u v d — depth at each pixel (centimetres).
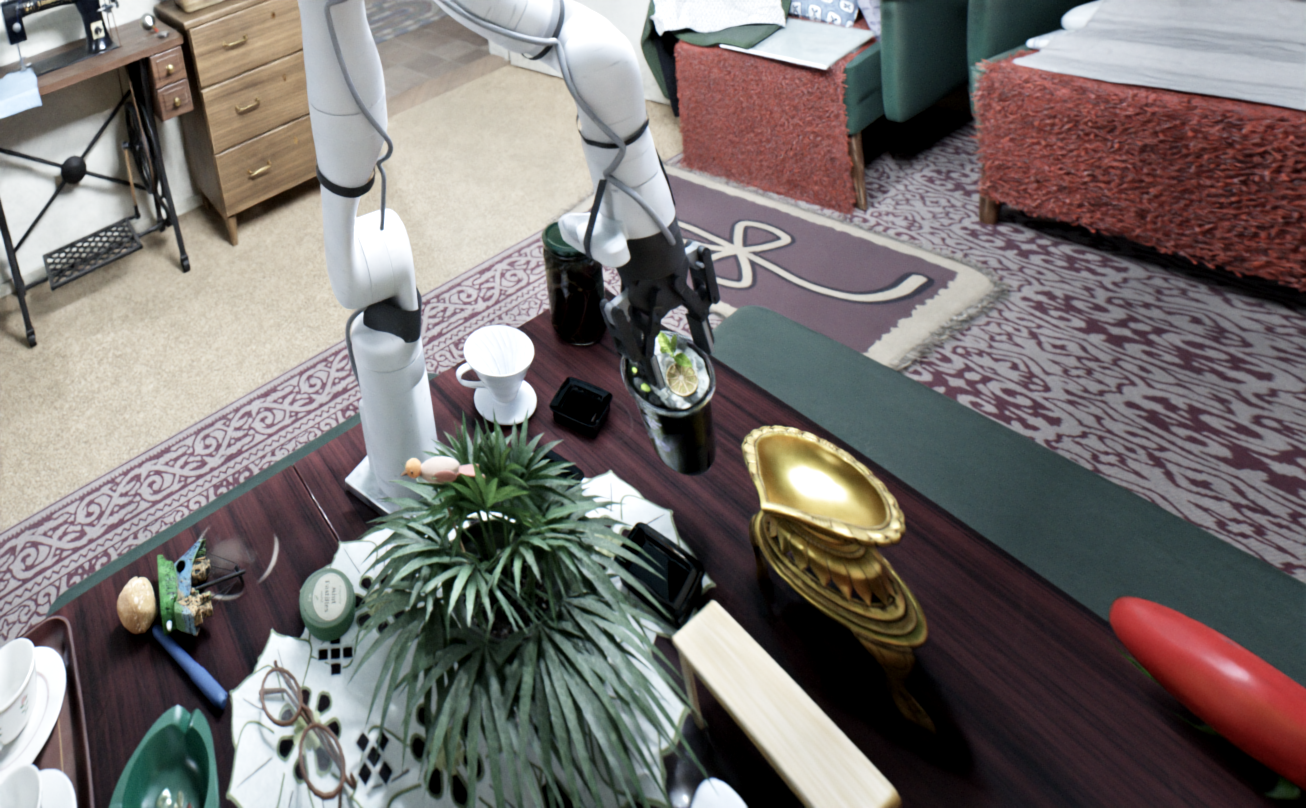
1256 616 111.1
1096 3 224.8
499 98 359.2
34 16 293.7
